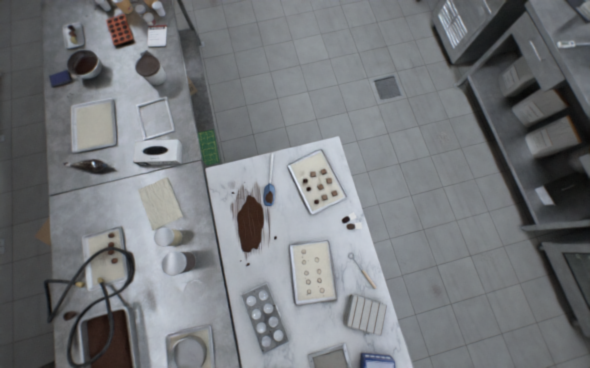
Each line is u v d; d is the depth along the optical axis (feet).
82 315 4.066
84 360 3.780
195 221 4.471
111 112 4.919
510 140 7.397
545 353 6.720
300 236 4.436
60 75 5.050
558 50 5.401
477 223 7.486
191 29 8.082
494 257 7.269
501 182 7.785
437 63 8.731
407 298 6.986
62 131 4.826
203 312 4.137
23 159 7.749
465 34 7.565
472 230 7.437
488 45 7.825
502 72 7.713
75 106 4.917
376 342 4.070
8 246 7.160
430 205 7.591
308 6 9.212
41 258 7.098
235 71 8.553
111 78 5.100
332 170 4.696
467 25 7.423
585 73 5.275
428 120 8.232
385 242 7.325
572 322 6.866
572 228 7.490
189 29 8.133
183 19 9.009
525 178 7.138
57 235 4.385
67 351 3.871
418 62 8.730
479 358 6.672
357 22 9.079
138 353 3.957
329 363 3.987
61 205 4.504
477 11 7.007
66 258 4.300
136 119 4.903
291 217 4.510
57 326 4.061
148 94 5.029
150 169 4.678
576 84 5.237
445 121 8.232
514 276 7.157
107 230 4.384
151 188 4.568
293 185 4.644
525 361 6.670
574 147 7.374
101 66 5.057
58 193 4.554
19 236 7.227
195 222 4.467
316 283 4.249
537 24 5.656
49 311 4.362
